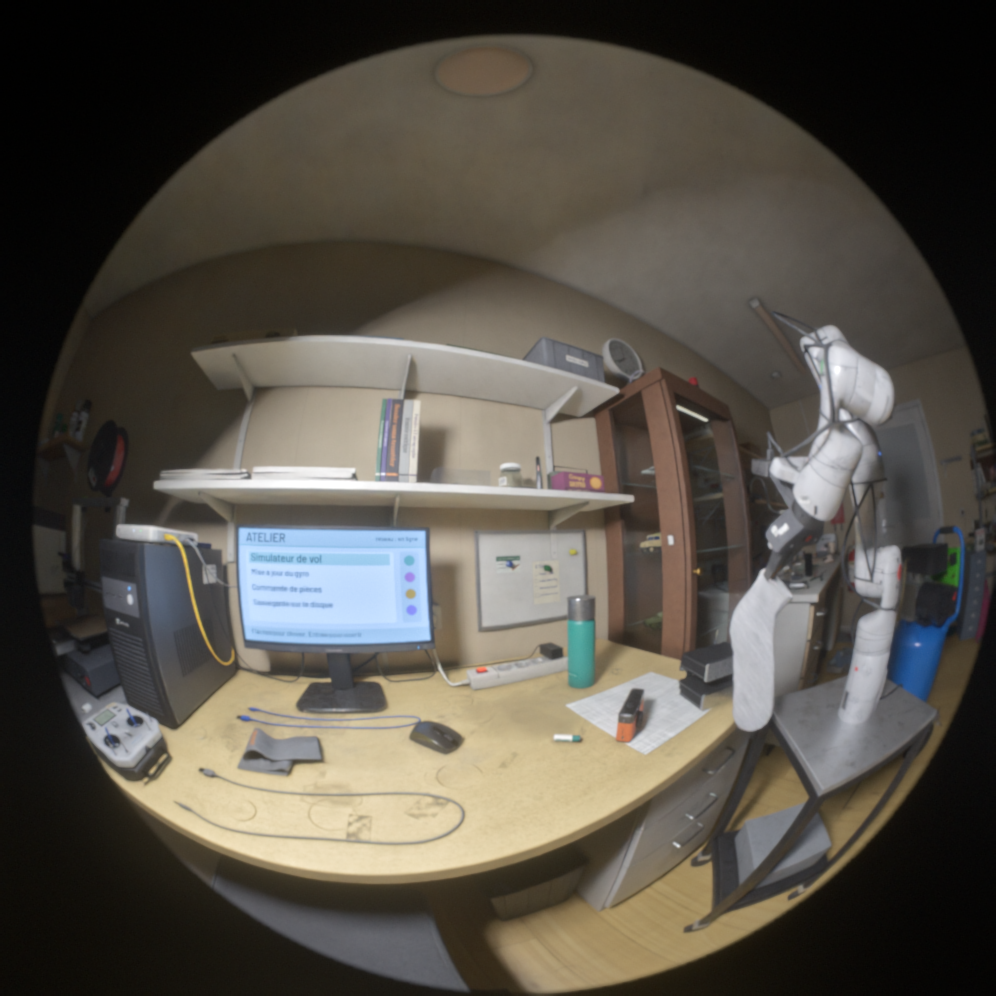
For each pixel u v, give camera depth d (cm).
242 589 50.0
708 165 37.9
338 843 15.2
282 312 73.1
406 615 66.6
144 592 21.7
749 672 37.6
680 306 136.2
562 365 90.9
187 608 35.8
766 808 43.5
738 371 193.4
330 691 56.8
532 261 114.9
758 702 34.6
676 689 57.7
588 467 118.7
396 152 43.4
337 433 81.3
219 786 13.7
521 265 117.6
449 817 25.0
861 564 27.3
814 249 50.5
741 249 78.6
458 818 25.0
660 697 55.6
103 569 14.5
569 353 92.5
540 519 106.7
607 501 91.3
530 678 75.7
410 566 68.6
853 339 95.1
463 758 39.9
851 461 18.3
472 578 94.0
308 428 77.3
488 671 73.4
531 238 99.7
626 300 139.4
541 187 69.9
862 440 25.1
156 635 22.7
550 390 97.0
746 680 37.7
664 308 140.9
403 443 70.2
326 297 80.9
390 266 92.9
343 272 83.9
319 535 60.3
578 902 30.5
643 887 28.9
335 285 82.5
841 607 149.9
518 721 53.3
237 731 29.5
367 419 85.7
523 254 110.1
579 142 44.4
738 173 34.3
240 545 51.1
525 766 37.8
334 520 78.6
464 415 99.6
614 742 42.1
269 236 60.4
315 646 56.2
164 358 47.2
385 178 55.4
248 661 59.7
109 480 23.5
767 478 208.5
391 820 22.5
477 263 111.0
